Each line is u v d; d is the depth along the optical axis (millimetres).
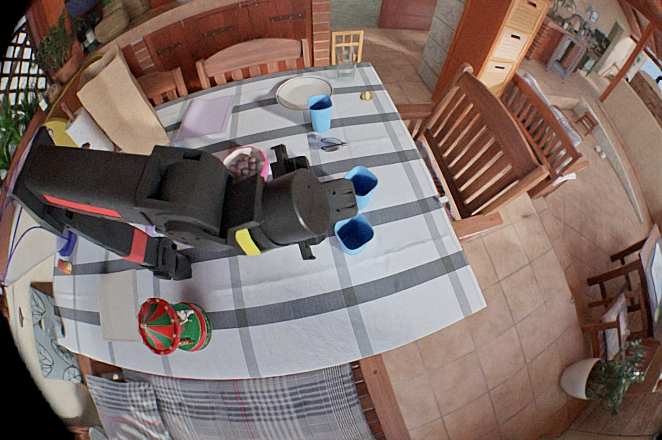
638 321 1058
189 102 690
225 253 456
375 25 2853
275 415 468
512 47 1193
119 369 379
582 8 2534
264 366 346
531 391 838
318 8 1208
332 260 480
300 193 184
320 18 1278
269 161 590
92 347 211
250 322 390
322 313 422
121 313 310
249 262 454
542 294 1193
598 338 869
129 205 116
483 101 716
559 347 984
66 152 85
